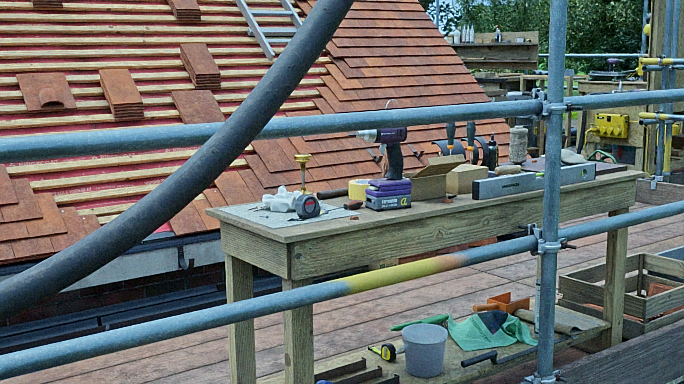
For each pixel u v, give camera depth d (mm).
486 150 2903
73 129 3981
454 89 5547
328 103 4882
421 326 2557
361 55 5336
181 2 4874
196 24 4950
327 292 1946
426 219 2253
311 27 212
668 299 3053
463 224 2349
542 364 2451
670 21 5936
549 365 2449
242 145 207
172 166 4093
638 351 2840
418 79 5446
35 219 3479
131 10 4752
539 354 2455
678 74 6734
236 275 2306
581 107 2284
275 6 5425
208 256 3894
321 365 2581
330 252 2061
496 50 11045
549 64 2291
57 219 3523
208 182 205
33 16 4351
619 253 2905
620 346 2794
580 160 2868
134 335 1653
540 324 2437
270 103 208
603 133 6819
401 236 2204
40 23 4375
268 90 208
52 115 3987
